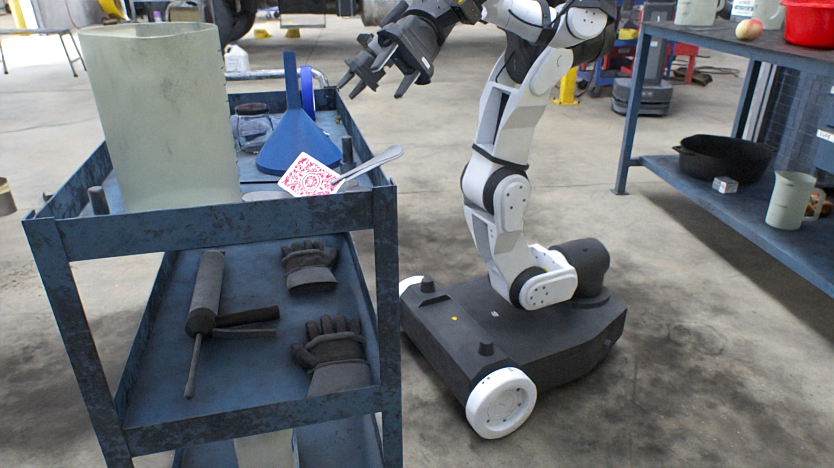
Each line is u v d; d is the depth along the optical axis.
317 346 1.053
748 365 1.759
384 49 0.945
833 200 2.412
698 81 5.782
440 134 4.155
